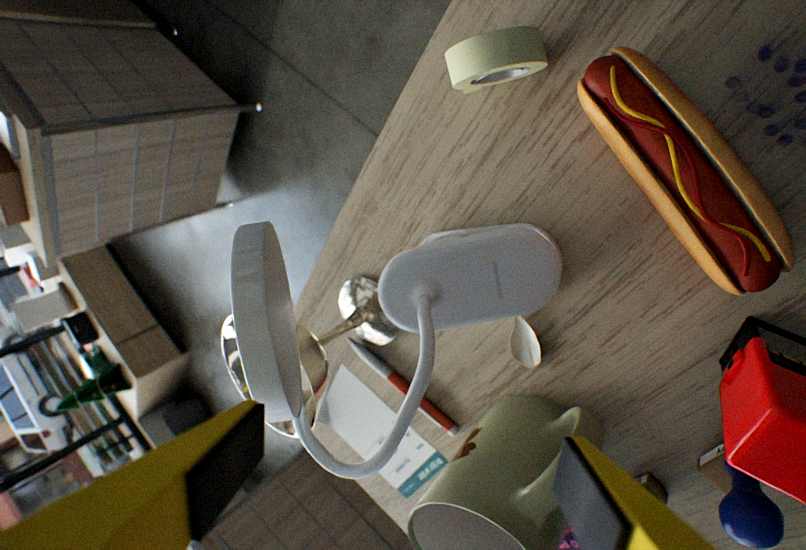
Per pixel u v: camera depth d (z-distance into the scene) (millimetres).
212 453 70
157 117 1351
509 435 281
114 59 1457
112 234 1584
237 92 1748
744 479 206
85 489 53
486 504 230
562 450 88
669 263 228
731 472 220
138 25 1728
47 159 1146
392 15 1216
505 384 331
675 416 255
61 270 3010
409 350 379
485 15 236
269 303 138
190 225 2382
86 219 1427
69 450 2873
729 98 180
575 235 257
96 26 1558
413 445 425
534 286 257
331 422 498
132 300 3051
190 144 1565
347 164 1546
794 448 140
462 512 315
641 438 276
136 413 3077
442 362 362
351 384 447
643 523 56
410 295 267
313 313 441
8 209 1257
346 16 1307
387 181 327
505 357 322
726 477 231
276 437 2717
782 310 197
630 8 190
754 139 180
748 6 163
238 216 2063
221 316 2542
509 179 269
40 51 1293
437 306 268
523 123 250
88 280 2986
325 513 1575
